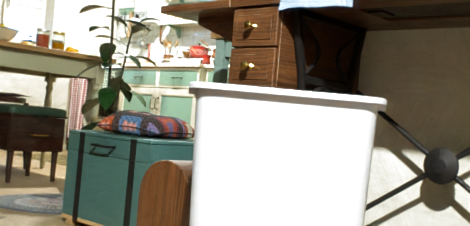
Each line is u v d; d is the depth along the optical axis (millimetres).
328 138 1226
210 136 1227
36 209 2530
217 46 2484
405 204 1840
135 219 2037
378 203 1801
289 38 1667
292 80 1685
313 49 1748
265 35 1650
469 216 1710
